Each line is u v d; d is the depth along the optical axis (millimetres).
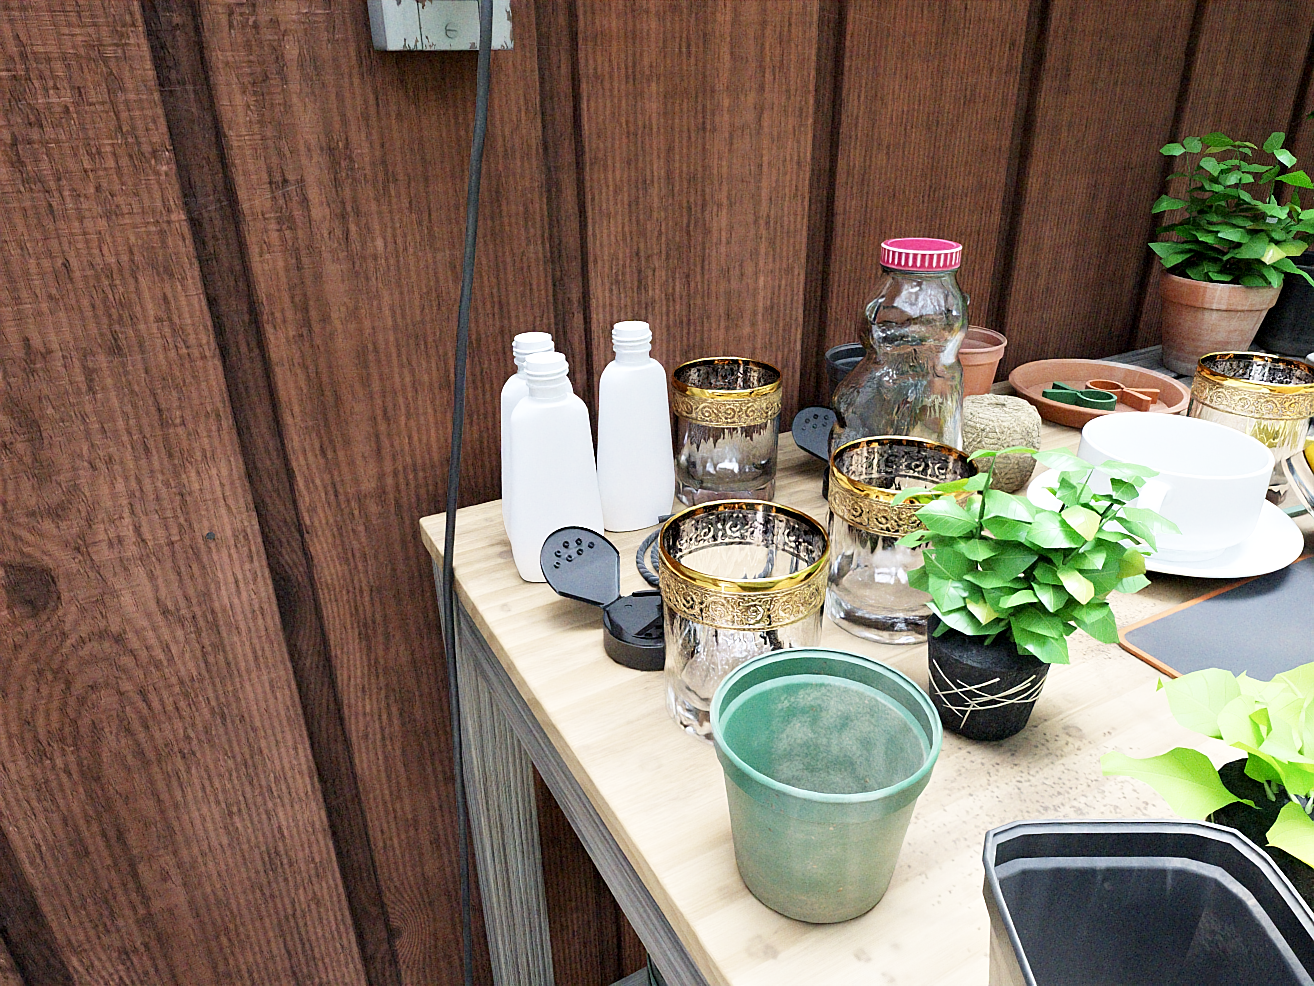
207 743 631
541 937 767
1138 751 395
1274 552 519
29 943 631
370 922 778
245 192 517
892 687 336
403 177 557
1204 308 824
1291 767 281
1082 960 271
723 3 616
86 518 538
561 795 474
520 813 701
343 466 606
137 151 483
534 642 478
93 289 497
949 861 342
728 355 729
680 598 377
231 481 573
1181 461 587
